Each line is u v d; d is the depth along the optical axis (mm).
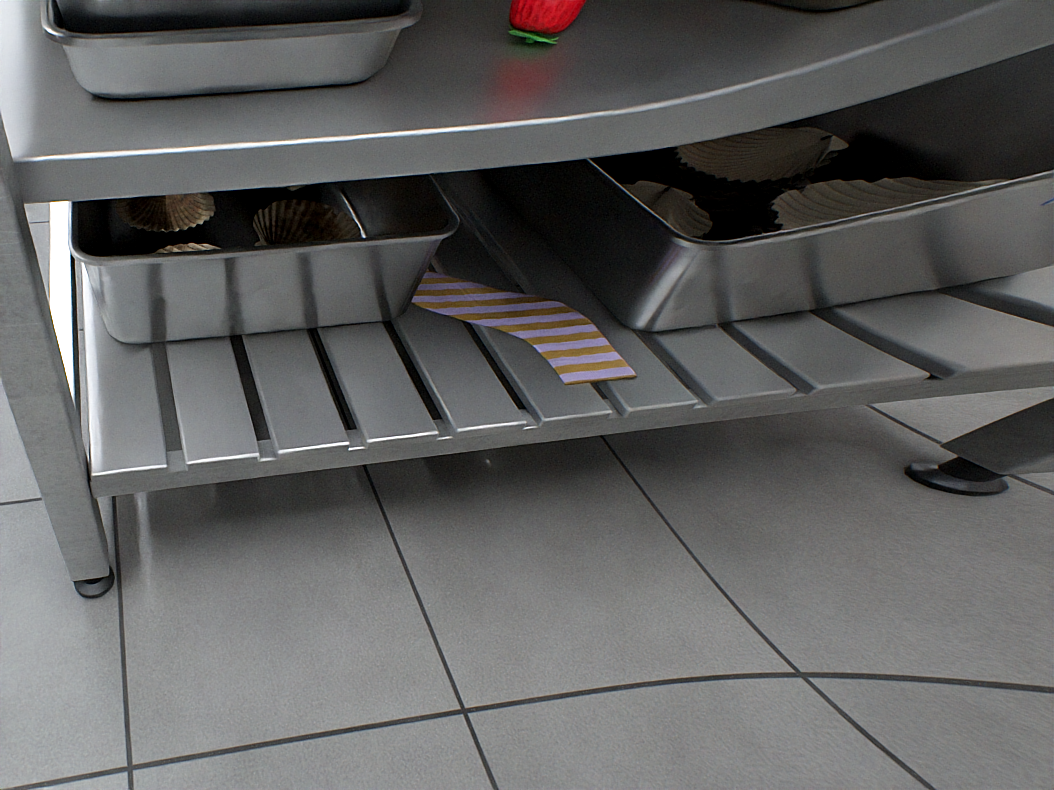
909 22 428
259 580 675
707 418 610
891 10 441
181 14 376
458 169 414
